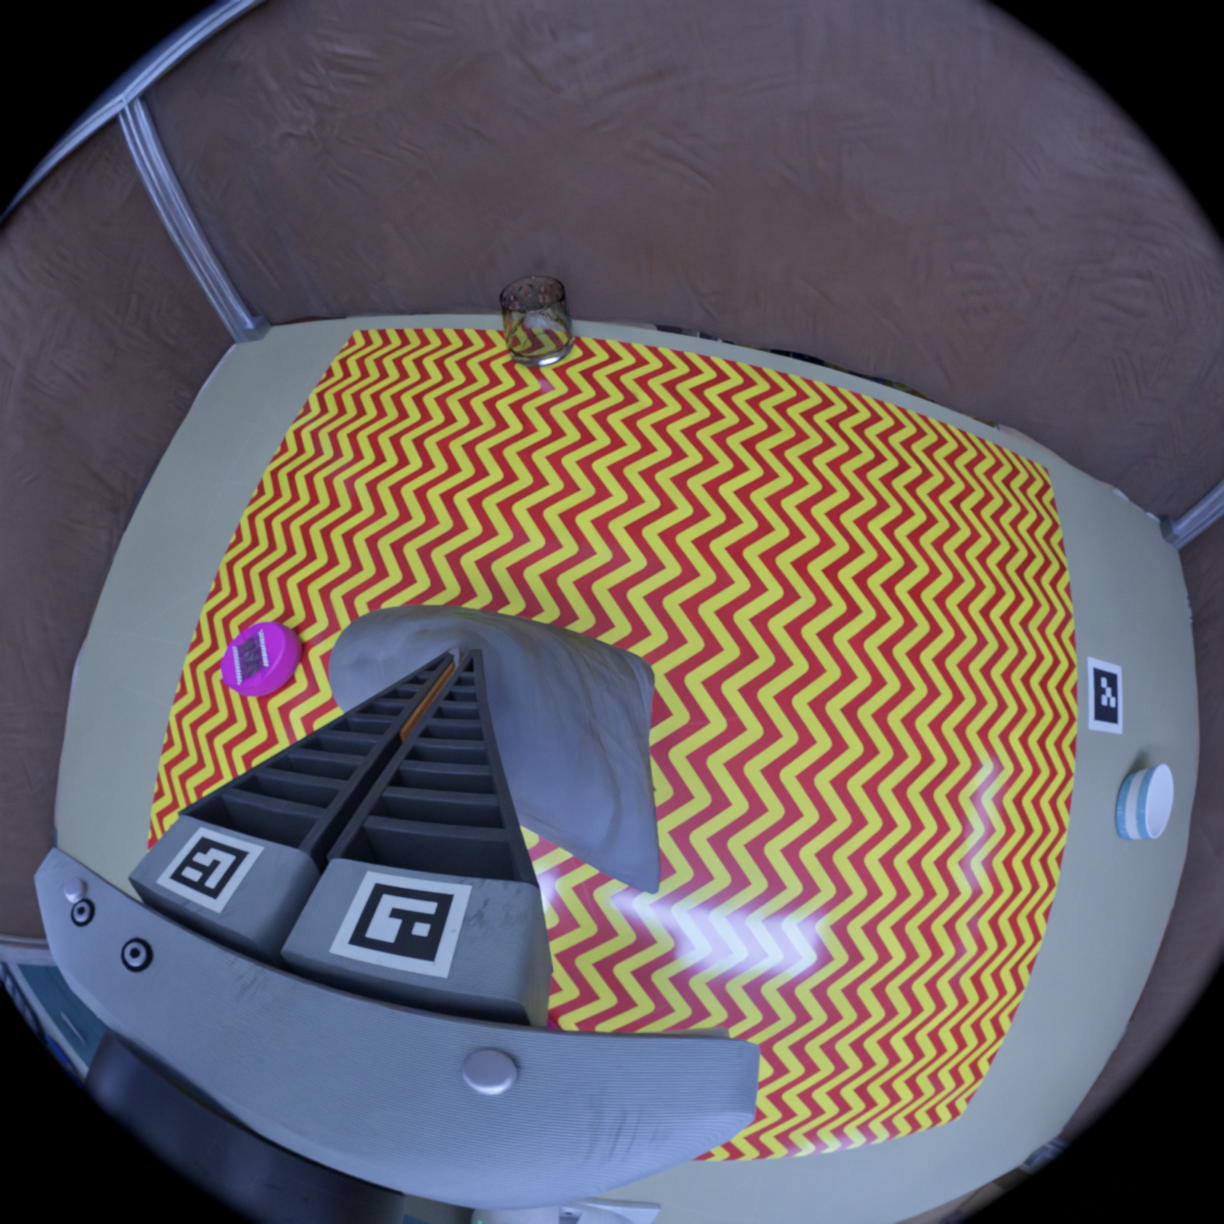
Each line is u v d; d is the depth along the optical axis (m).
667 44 0.249
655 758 0.441
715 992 0.359
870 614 0.480
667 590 0.497
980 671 0.451
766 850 0.406
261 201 0.447
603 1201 0.239
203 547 0.543
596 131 0.367
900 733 0.436
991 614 0.473
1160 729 0.392
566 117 0.351
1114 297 0.277
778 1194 0.226
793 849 0.405
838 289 0.496
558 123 0.360
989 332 0.439
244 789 0.088
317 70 0.246
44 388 0.312
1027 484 0.536
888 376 0.593
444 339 0.643
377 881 0.067
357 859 0.077
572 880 0.404
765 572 0.500
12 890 0.206
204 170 0.348
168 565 0.538
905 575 0.494
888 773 0.423
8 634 0.326
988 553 0.500
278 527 0.544
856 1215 0.164
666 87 0.303
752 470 0.543
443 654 0.169
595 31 0.240
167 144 0.260
